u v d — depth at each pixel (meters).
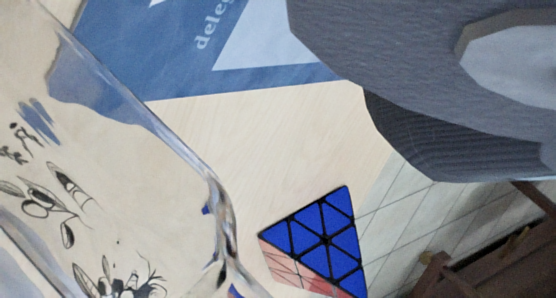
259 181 0.700
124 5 0.476
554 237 4.794
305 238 0.767
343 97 0.707
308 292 0.912
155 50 0.515
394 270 3.873
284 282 0.820
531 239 4.710
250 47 0.576
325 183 0.781
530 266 4.586
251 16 0.556
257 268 0.796
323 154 0.745
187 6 0.510
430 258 3.957
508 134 0.051
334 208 0.791
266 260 0.792
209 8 0.524
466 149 0.112
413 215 3.608
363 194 0.851
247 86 0.601
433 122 0.113
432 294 4.153
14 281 0.431
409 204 3.502
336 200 0.795
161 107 0.558
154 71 0.526
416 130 0.115
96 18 0.468
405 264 3.921
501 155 0.110
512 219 4.616
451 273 3.919
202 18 0.526
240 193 0.692
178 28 0.517
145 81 0.527
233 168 0.662
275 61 0.605
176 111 0.571
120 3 0.473
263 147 0.672
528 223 4.877
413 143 0.116
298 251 0.759
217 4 0.527
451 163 0.116
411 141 0.116
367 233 3.397
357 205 0.858
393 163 3.151
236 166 0.663
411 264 3.976
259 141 0.663
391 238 3.604
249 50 0.577
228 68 0.574
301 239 0.765
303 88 0.658
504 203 4.346
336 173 0.783
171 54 0.527
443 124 0.112
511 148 0.109
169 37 0.517
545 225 4.840
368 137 0.781
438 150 0.115
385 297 4.020
